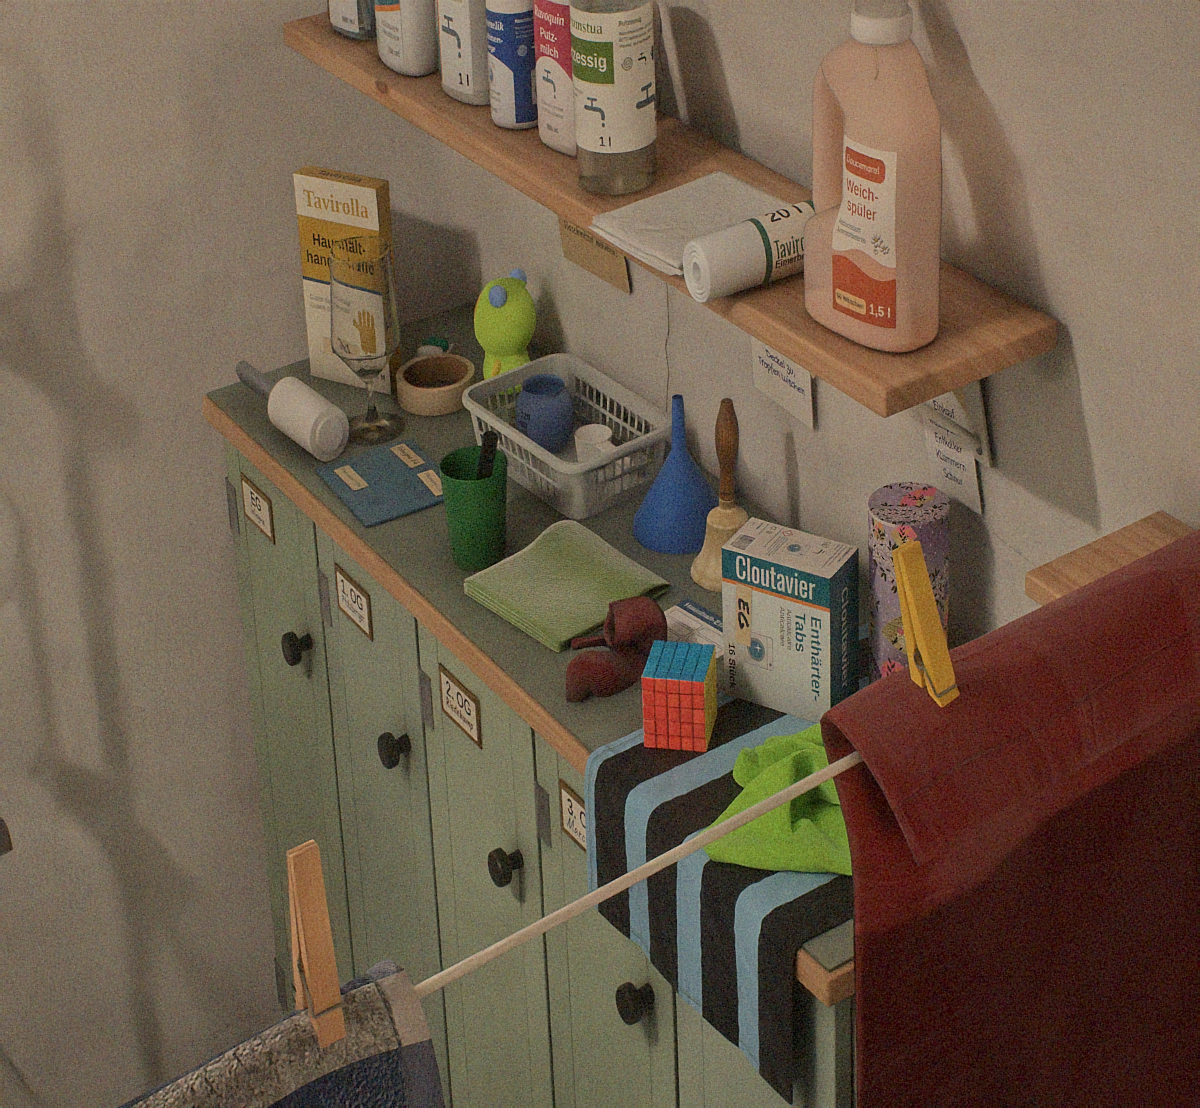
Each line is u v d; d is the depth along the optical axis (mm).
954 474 2390
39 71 2881
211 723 3268
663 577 2624
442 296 3279
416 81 2740
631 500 2768
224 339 3119
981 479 2364
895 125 2031
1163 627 973
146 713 3207
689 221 2334
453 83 2670
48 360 2991
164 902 3305
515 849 2597
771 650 2376
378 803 2901
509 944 858
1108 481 2191
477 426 2855
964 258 2255
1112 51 1881
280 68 3056
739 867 2194
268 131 3071
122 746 3201
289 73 3064
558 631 2521
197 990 3376
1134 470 2152
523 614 2548
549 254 3017
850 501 2585
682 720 2337
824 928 2118
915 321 2092
